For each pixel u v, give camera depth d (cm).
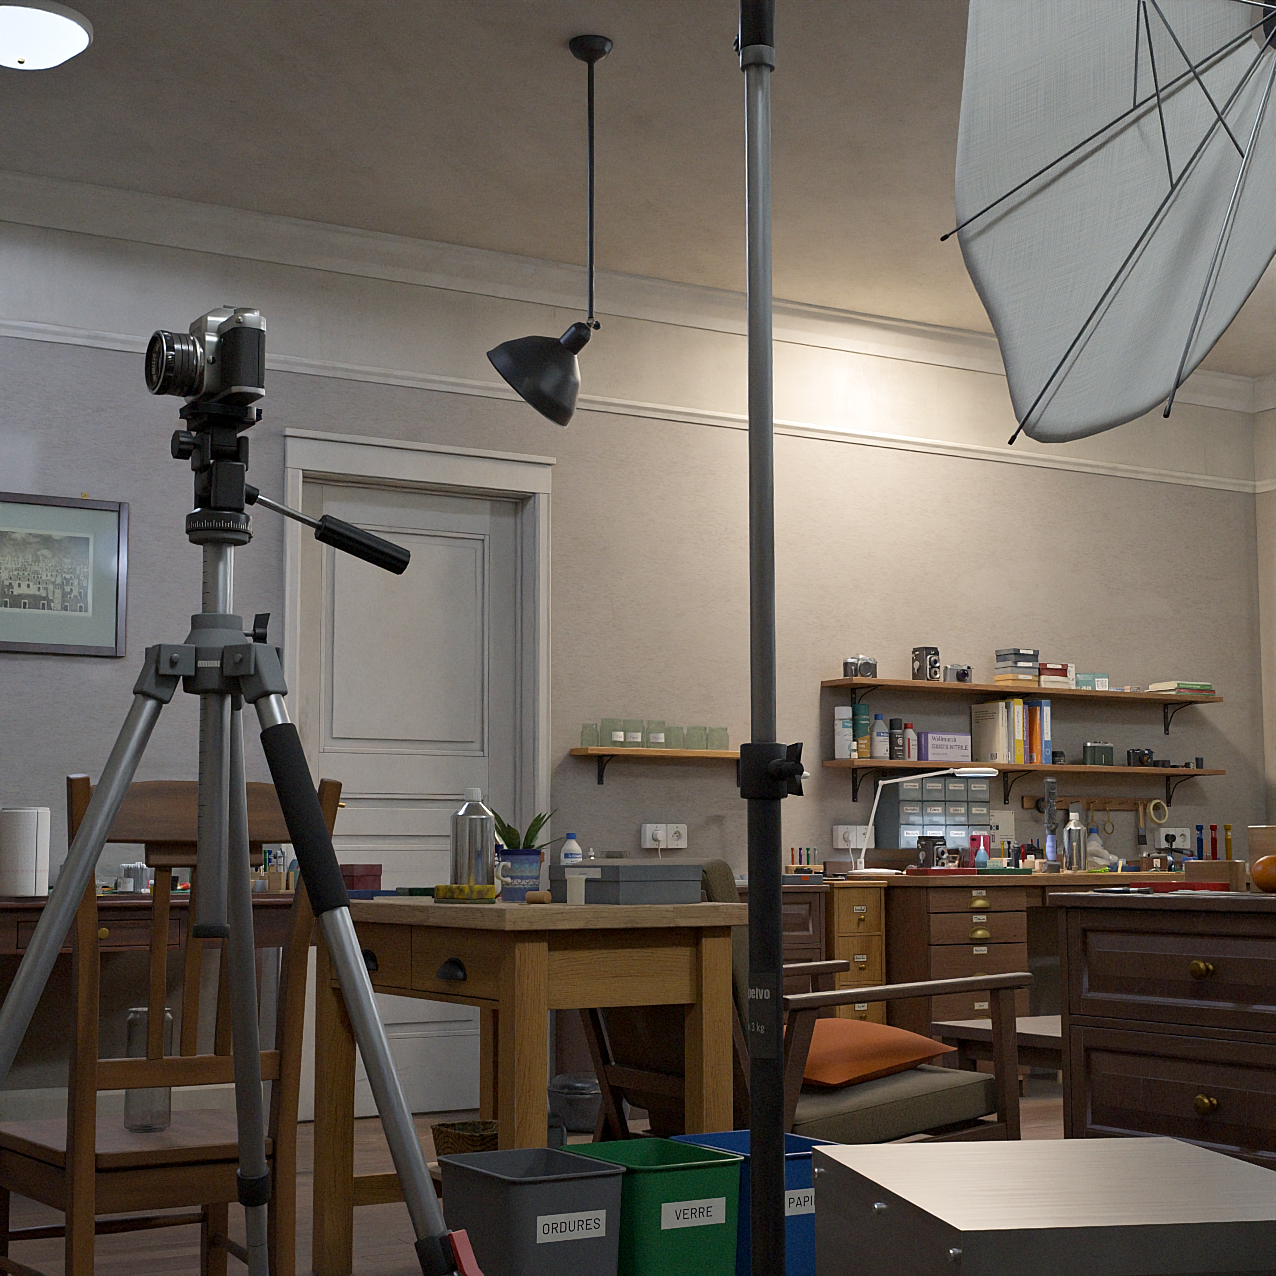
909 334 791.3
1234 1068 323.7
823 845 757.9
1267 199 148.2
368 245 675.9
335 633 678.2
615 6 496.8
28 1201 507.1
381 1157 580.5
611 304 728.9
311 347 670.8
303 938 285.1
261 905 552.2
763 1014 146.1
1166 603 859.8
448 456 690.9
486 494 706.7
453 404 695.7
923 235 680.1
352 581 683.1
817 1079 413.6
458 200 642.8
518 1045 348.9
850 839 756.3
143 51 523.7
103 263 637.4
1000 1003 419.2
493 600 708.9
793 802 752.8
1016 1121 418.4
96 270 636.1
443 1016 685.6
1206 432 881.4
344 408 674.9
